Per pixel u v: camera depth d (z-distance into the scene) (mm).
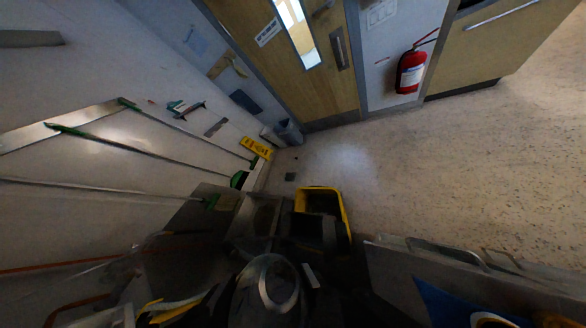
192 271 641
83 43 731
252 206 1371
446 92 1182
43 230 517
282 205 1044
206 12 860
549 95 834
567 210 527
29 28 548
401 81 984
